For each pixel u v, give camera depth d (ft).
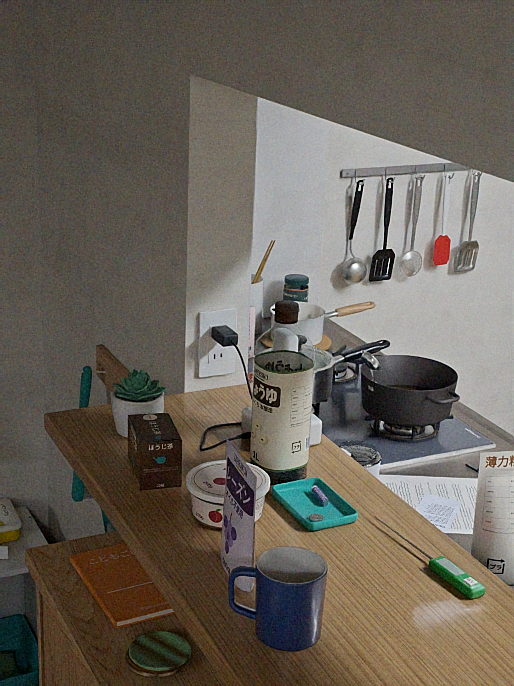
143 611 5.684
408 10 4.000
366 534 5.001
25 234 8.795
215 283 6.285
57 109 8.025
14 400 9.221
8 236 8.741
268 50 5.000
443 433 7.766
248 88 5.225
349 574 4.687
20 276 8.891
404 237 10.380
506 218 10.828
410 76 4.037
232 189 6.137
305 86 4.737
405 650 4.210
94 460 5.577
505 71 3.564
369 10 4.227
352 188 9.960
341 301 10.311
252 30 5.118
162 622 5.669
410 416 7.455
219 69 5.487
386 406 7.480
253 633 4.272
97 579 5.941
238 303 6.393
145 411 5.746
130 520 5.035
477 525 6.011
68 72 7.686
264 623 4.170
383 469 7.294
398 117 4.136
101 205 7.388
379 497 5.330
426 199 10.346
